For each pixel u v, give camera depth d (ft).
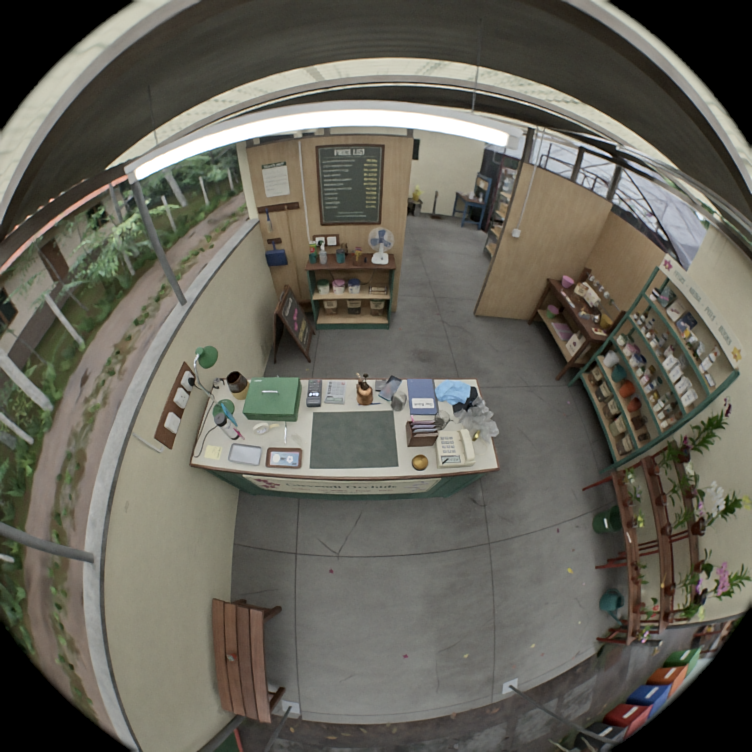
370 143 5.257
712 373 2.496
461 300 11.429
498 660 3.249
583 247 7.243
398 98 4.345
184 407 3.980
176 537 3.231
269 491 5.425
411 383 4.877
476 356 9.333
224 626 2.984
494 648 3.531
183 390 3.969
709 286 2.244
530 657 3.073
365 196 6.627
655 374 4.862
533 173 5.383
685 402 3.171
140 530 2.408
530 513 5.854
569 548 5.007
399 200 6.772
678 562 2.130
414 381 4.906
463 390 4.815
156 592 2.176
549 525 5.556
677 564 2.129
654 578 2.776
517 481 6.475
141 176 1.019
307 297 9.850
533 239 7.437
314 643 3.842
